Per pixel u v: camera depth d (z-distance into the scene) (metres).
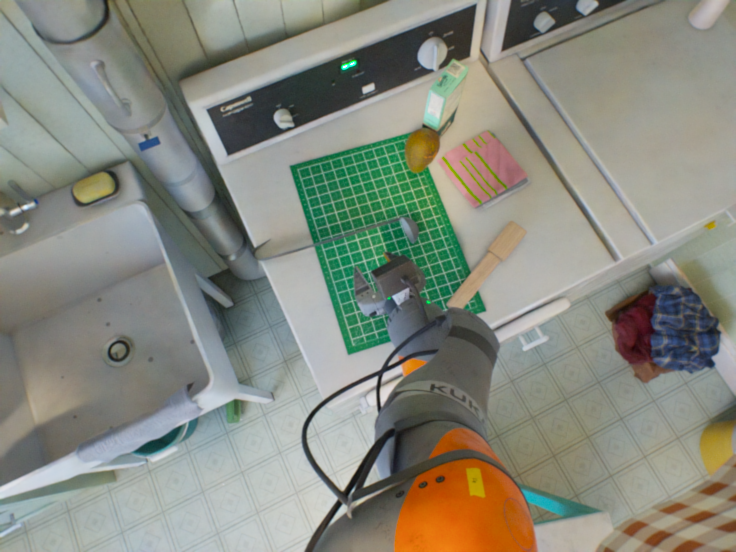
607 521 0.897
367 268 1.031
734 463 0.135
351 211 1.070
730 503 0.121
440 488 0.388
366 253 1.041
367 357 0.978
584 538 0.888
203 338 1.093
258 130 1.071
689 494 0.136
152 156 0.984
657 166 1.096
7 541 1.693
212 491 1.745
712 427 1.778
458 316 0.730
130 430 0.982
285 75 0.990
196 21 0.927
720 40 1.202
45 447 1.267
